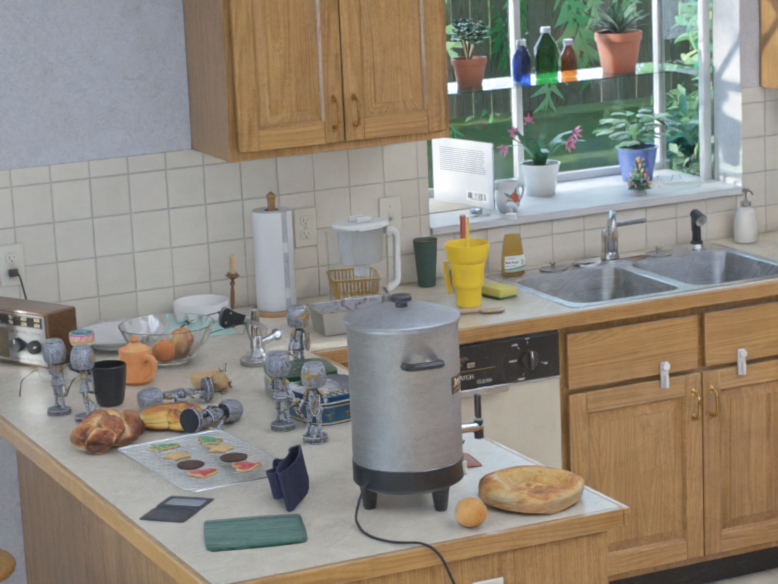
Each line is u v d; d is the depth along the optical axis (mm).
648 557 6522
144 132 6280
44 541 6134
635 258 6880
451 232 6728
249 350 5811
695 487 6549
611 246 6828
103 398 5452
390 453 4493
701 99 7255
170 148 6322
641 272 6702
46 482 6037
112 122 6235
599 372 6337
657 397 6436
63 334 5868
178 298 6352
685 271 6929
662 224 7059
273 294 6341
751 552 6792
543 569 4493
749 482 6632
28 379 5767
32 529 6232
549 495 4513
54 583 6098
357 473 4562
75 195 6219
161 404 5281
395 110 6252
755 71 7116
